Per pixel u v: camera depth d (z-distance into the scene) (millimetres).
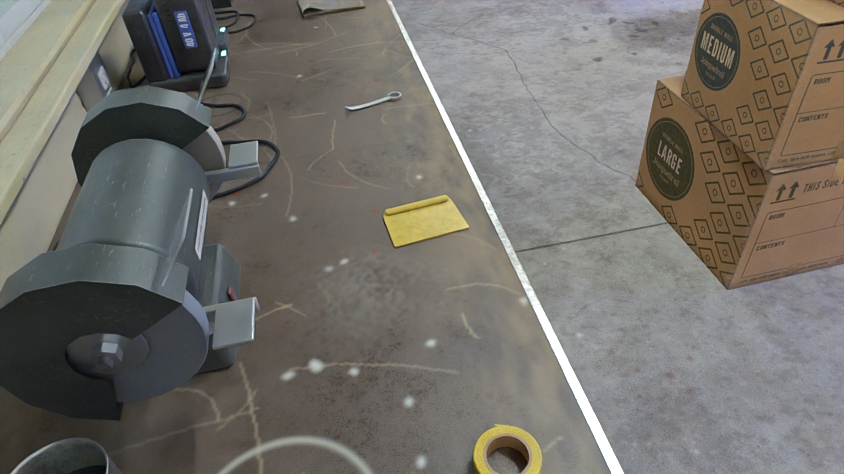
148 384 516
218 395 597
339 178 882
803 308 1807
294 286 711
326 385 599
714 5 1683
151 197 546
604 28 3546
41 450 438
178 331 483
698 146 1879
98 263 434
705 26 1740
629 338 1757
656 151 2128
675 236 2091
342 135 978
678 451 1478
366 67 1175
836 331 1733
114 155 590
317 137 977
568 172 2427
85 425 579
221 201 854
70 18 1015
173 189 574
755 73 1560
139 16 1038
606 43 3378
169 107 635
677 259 2001
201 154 690
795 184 1629
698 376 1643
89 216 514
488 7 3926
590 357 1713
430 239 763
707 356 1692
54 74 876
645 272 1963
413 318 661
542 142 2613
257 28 1373
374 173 887
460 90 3038
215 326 499
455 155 912
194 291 540
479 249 743
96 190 545
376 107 1045
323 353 631
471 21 3753
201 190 626
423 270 720
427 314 665
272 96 1101
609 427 1539
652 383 1634
